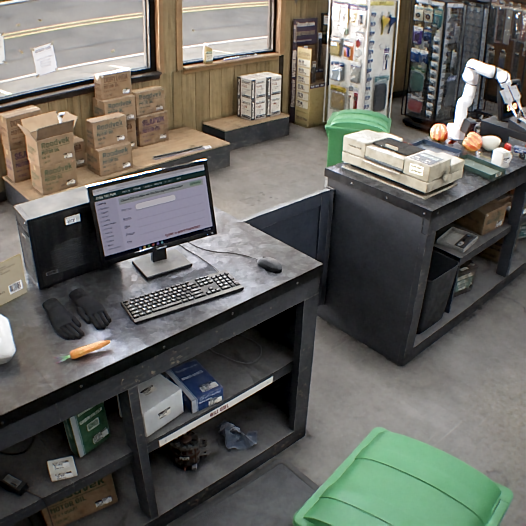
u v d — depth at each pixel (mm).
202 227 2368
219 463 2596
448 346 3509
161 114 5788
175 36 5814
